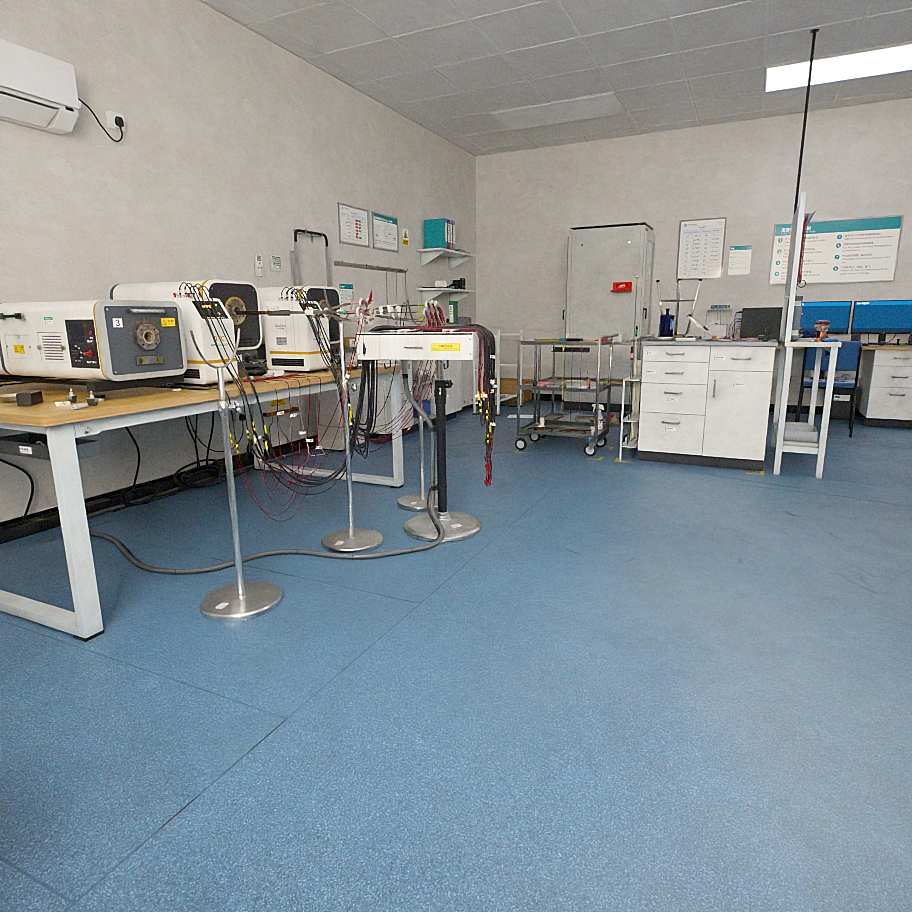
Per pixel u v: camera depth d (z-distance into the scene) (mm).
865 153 5876
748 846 1240
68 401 2060
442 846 1246
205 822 1312
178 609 2272
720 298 6663
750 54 4667
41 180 3059
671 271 6821
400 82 5137
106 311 2104
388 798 1371
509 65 4813
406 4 3862
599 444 4958
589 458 4591
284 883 1169
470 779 1424
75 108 2984
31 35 2967
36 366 2289
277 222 4556
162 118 3632
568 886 1157
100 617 2090
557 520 3212
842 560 2660
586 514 3304
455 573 2563
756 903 1121
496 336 6427
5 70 2697
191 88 3794
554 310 7479
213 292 2815
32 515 3144
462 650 1972
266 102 4360
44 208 3082
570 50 4554
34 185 3032
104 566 2676
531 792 1384
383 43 4405
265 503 3559
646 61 4768
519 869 1193
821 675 1820
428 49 4511
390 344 2524
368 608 2263
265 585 2404
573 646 1990
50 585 2491
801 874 1178
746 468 4209
